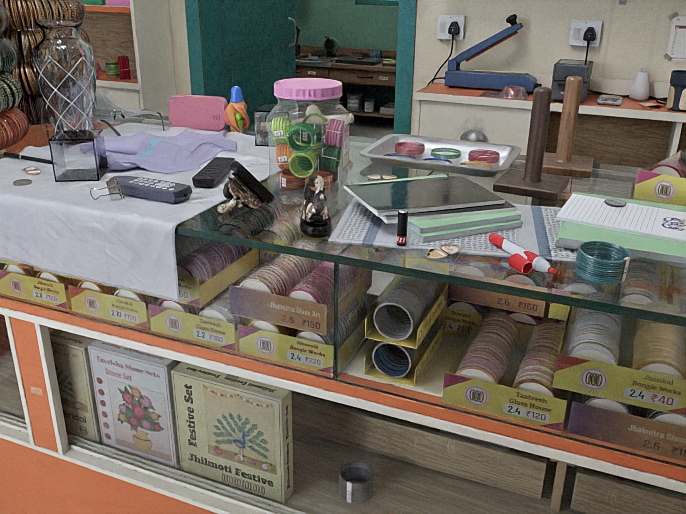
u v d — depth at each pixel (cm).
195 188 118.5
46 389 136.8
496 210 102.2
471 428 94.7
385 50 624.7
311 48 652.4
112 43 325.4
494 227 99.9
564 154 131.1
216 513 129.6
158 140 137.1
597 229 96.3
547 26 248.7
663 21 233.7
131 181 114.1
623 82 243.9
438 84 266.4
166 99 316.1
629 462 87.1
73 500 146.8
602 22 241.2
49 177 123.6
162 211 107.1
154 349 113.9
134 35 290.8
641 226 96.5
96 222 106.6
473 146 142.9
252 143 148.0
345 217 105.1
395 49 623.7
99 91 308.5
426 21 265.1
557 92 233.3
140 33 292.6
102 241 107.3
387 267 89.6
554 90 233.5
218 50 320.0
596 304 80.3
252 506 128.0
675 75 217.7
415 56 271.6
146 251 104.7
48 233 111.6
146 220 103.2
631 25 238.0
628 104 231.5
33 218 111.7
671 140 230.8
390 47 624.9
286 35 399.9
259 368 106.4
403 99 278.5
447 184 111.6
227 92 339.8
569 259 90.9
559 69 230.5
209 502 130.1
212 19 311.6
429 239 96.0
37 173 124.5
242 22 345.2
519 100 236.2
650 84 240.8
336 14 634.0
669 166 112.0
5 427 150.3
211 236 99.4
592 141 255.5
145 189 111.6
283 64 401.3
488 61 261.2
